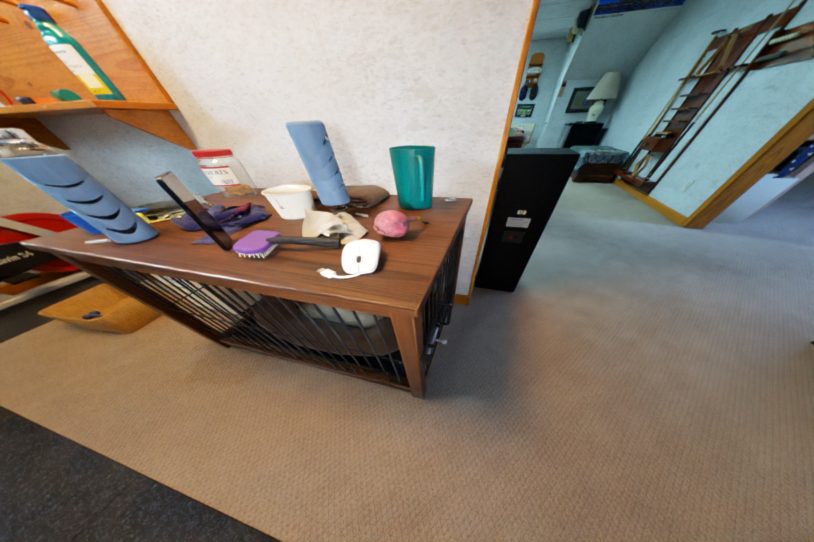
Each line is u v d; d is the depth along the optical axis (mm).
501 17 429
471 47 469
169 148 877
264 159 807
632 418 714
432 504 564
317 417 739
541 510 551
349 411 752
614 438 671
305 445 675
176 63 634
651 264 1447
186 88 681
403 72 527
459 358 909
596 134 3881
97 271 591
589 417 719
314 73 571
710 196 1730
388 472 618
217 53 591
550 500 565
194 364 915
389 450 659
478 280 1237
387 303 305
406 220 442
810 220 1964
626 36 3006
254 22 524
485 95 522
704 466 613
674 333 987
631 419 712
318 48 532
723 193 1654
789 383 794
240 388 827
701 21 2276
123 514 560
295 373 871
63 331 1084
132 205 1257
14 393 832
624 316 1077
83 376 882
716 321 1038
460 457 642
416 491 585
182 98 709
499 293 1242
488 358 906
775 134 1404
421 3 440
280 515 555
